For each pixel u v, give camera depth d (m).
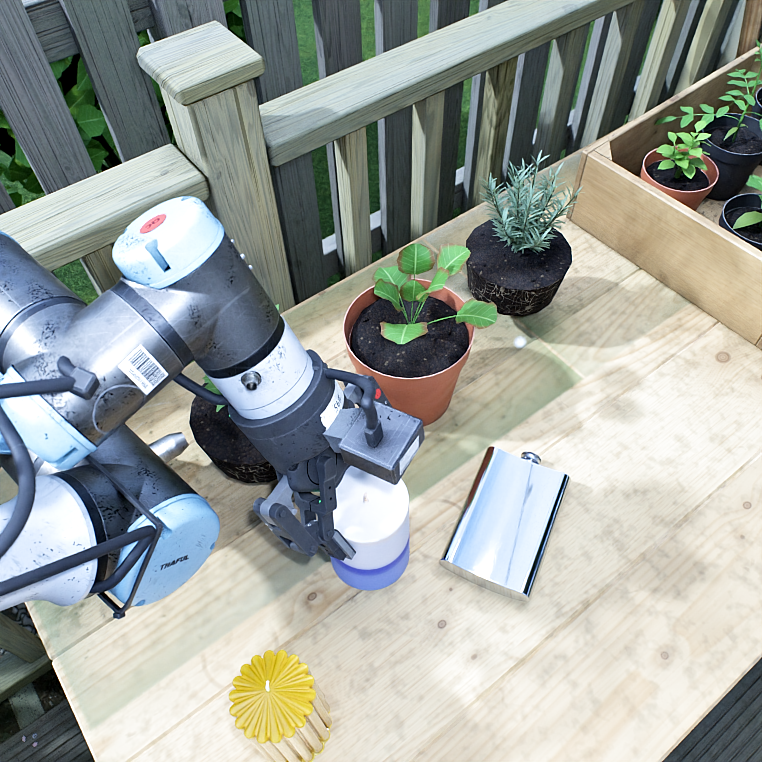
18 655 1.135
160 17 0.897
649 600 0.623
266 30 1.012
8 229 0.668
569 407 0.748
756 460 0.705
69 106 1.428
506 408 0.749
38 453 0.358
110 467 0.487
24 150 0.910
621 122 1.812
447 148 1.443
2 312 0.384
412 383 0.640
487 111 0.990
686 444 0.717
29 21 0.815
